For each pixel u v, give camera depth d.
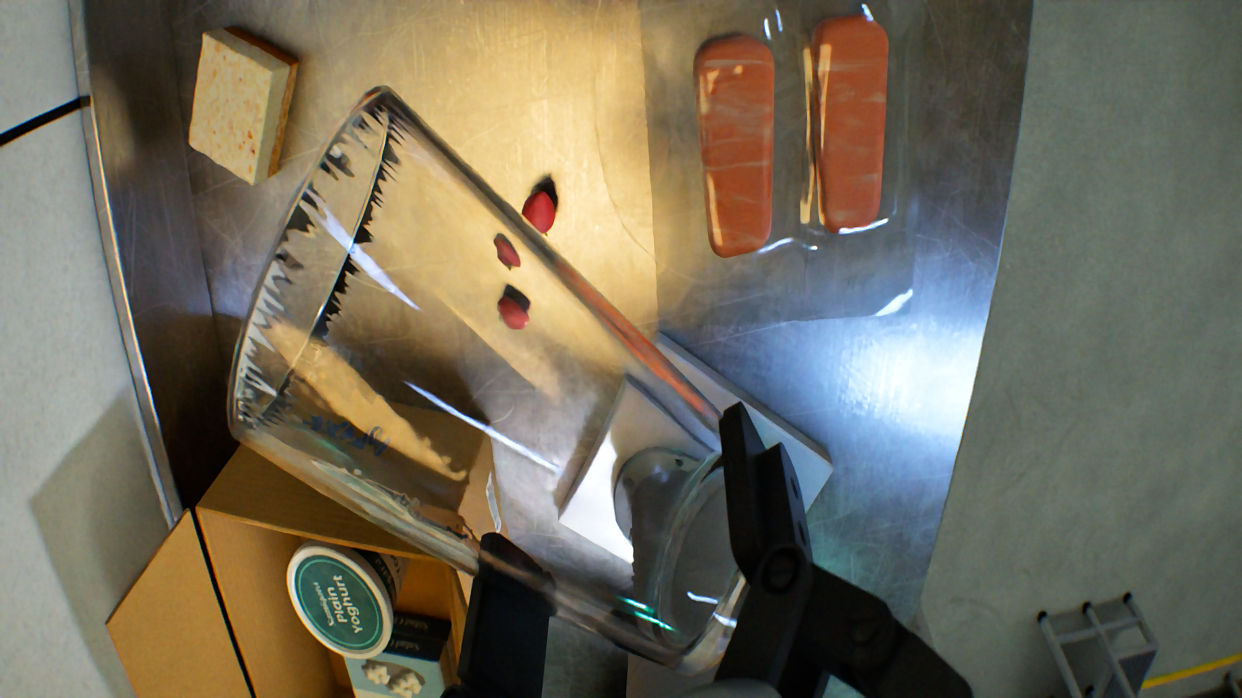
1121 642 1.758
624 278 0.459
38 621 0.301
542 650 0.199
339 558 0.437
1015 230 1.289
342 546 0.441
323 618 0.467
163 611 0.371
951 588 1.686
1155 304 1.304
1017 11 0.359
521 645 0.190
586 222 0.446
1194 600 1.677
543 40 0.401
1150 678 1.834
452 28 0.401
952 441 0.486
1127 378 1.390
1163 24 1.047
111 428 0.389
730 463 0.154
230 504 0.416
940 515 0.514
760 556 0.138
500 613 0.187
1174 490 1.508
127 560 0.403
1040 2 1.094
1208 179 1.157
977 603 1.704
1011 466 1.520
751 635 0.126
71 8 0.303
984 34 0.369
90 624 0.354
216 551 0.433
